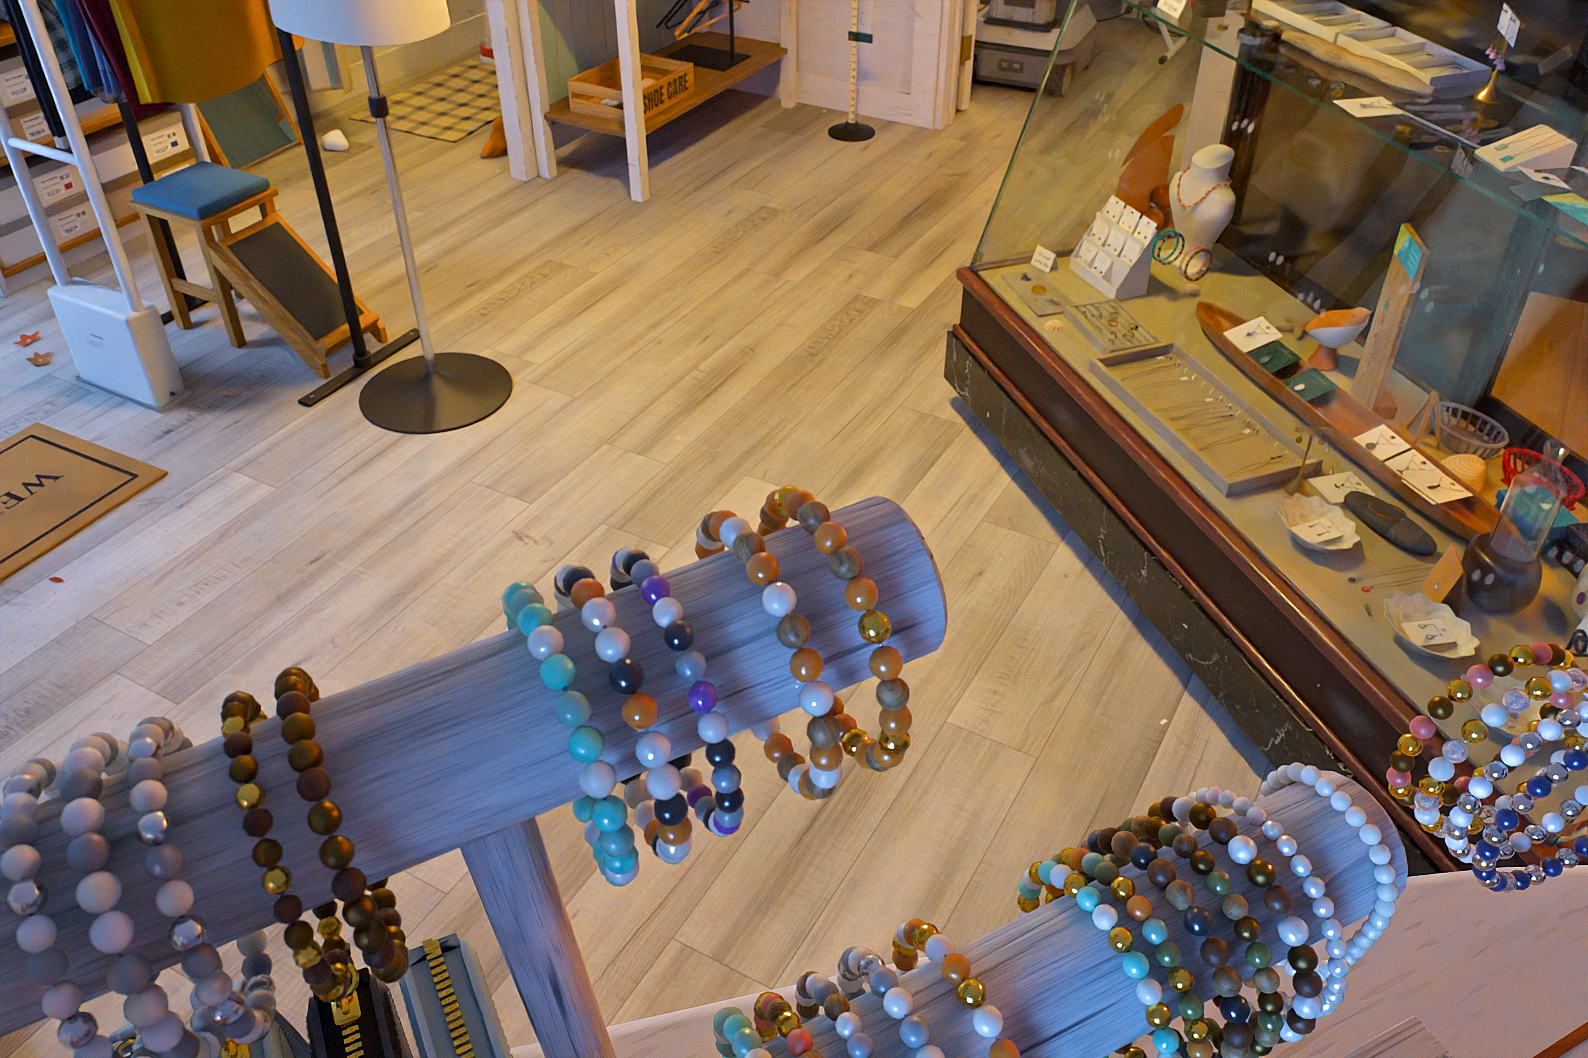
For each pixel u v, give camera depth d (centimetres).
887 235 396.3
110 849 24.9
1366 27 241.8
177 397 321.6
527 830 30.7
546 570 270.4
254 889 26.1
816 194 420.3
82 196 377.8
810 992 34.6
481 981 43.3
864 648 30.2
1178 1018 50.6
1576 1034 47.9
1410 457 232.2
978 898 206.0
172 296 344.5
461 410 316.4
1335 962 35.4
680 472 298.0
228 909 26.1
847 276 374.9
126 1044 40.5
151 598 263.5
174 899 24.5
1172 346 265.6
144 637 254.4
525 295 366.0
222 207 323.8
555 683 27.2
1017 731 234.3
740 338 346.7
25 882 24.2
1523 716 185.8
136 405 320.9
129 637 254.4
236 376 331.7
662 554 274.5
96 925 24.2
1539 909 51.6
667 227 401.0
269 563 272.3
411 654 250.4
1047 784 224.5
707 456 303.1
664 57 458.1
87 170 283.7
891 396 323.7
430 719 27.2
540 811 28.8
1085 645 252.1
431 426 311.5
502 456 303.2
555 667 27.2
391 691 27.8
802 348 342.4
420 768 26.9
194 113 399.4
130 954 24.5
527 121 419.6
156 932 25.6
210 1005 25.2
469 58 526.7
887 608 30.1
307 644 252.7
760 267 379.5
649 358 338.5
